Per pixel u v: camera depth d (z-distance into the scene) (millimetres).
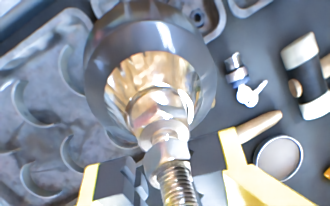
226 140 61
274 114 328
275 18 286
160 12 80
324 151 373
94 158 342
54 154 334
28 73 286
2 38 268
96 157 341
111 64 83
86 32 271
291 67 288
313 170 387
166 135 84
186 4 269
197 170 58
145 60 82
